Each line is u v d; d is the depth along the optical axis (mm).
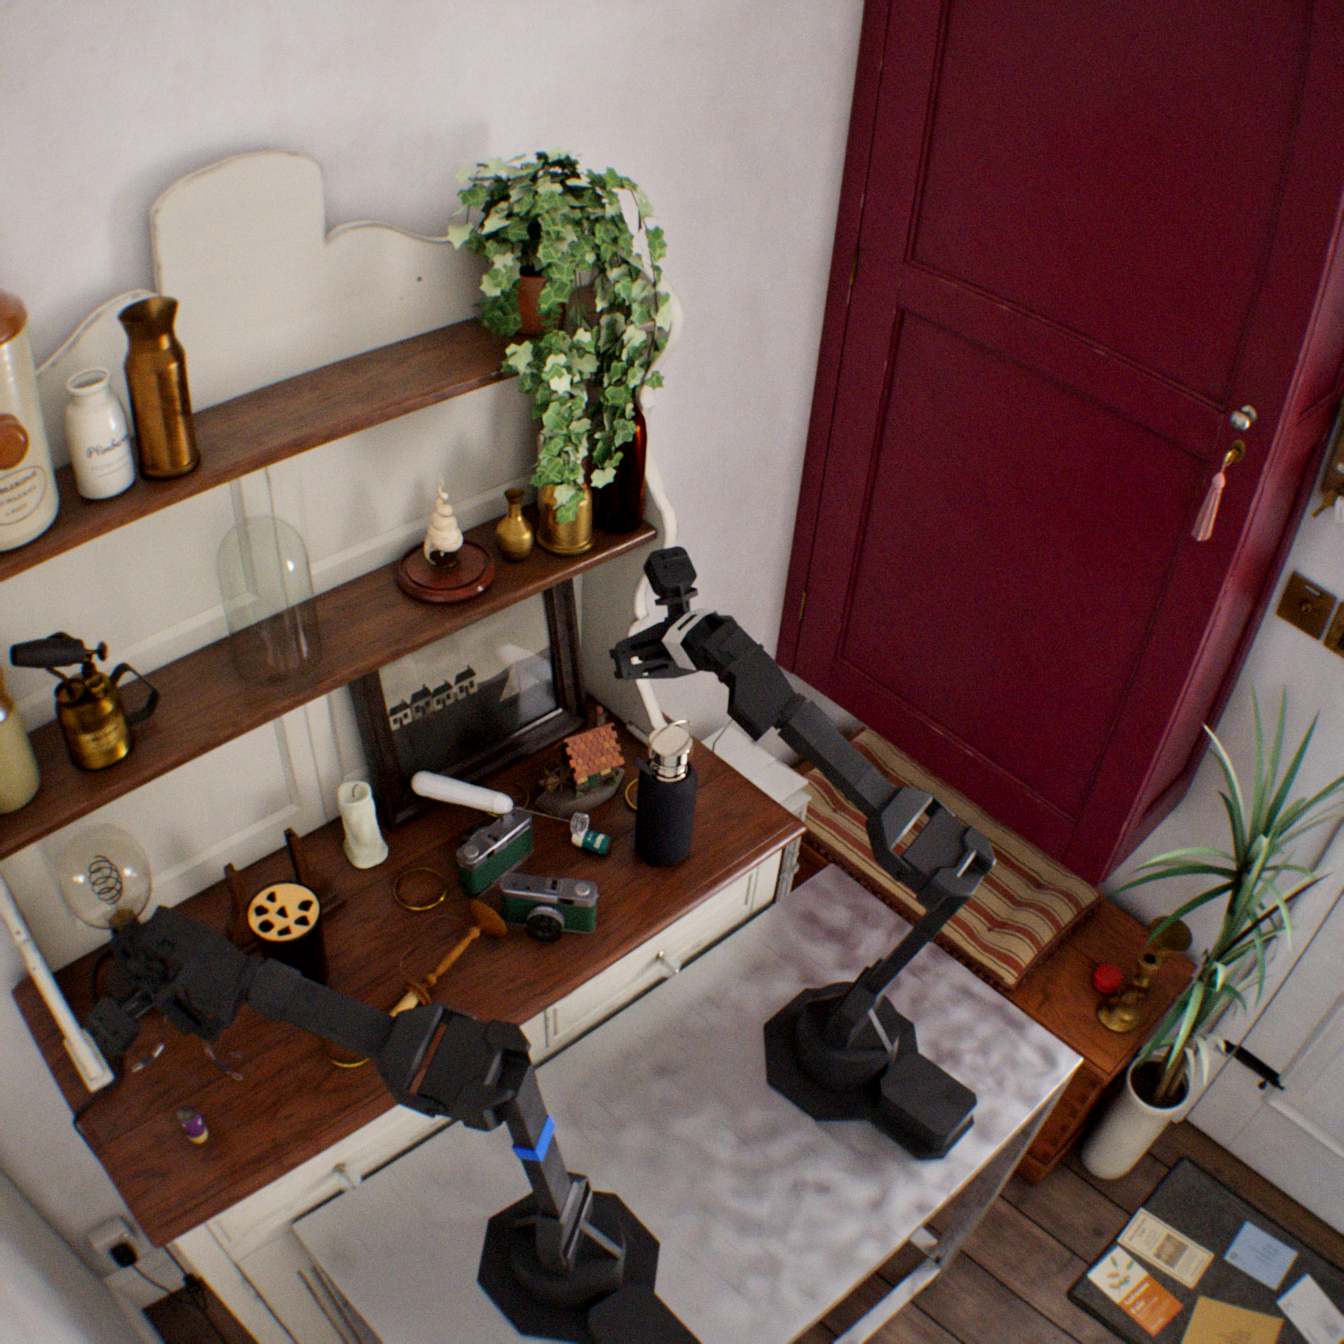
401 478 1366
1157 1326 1986
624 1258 1271
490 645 1589
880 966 1372
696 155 1454
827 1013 1487
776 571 2112
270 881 1479
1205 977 1879
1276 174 1192
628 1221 1316
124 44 848
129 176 944
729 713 1261
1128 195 1360
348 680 1259
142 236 994
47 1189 1525
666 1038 1533
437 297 1253
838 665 2140
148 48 872
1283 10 1060
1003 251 1541
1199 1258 2107
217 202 996
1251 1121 2225
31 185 866
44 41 772
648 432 1473
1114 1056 1996
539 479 1287
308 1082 1262
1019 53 1370
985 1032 1572
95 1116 1174
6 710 996
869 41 1517
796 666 2228
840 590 2056
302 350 1165
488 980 1401
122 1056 1244
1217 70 1178
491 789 1643
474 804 1523
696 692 2134
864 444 1874
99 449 941
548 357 1185
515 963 1424
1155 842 2163
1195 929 2165
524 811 1527
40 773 1083
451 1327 1190
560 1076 1474
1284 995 2051
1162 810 1962
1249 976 2079
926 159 1558
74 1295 1293
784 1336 1220
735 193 1541
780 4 1392
